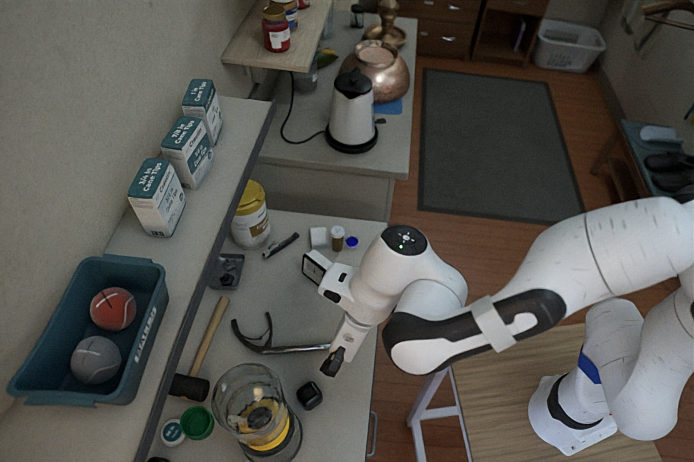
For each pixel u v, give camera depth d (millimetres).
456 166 2726
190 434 665
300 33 1255
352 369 1048
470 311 547
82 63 612
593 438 959
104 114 687
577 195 2655
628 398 673
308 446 927
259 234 1202
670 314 611
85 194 661
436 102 3149
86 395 505
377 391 1797
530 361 1084
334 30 1936
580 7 3564
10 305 529
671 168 2189
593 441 954
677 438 1752
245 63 1153
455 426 1733
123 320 606
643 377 653
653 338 637
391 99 1618
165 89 881
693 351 586
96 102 661
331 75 1707
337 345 758
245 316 1110
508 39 3692
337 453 924
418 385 1829
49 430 541
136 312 658
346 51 1832
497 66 3555
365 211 1574
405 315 594
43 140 554
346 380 1029
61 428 543
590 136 3061
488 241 2364
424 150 2796
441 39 3402
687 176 2079
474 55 3510
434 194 2551
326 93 1628
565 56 3666
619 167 2646
